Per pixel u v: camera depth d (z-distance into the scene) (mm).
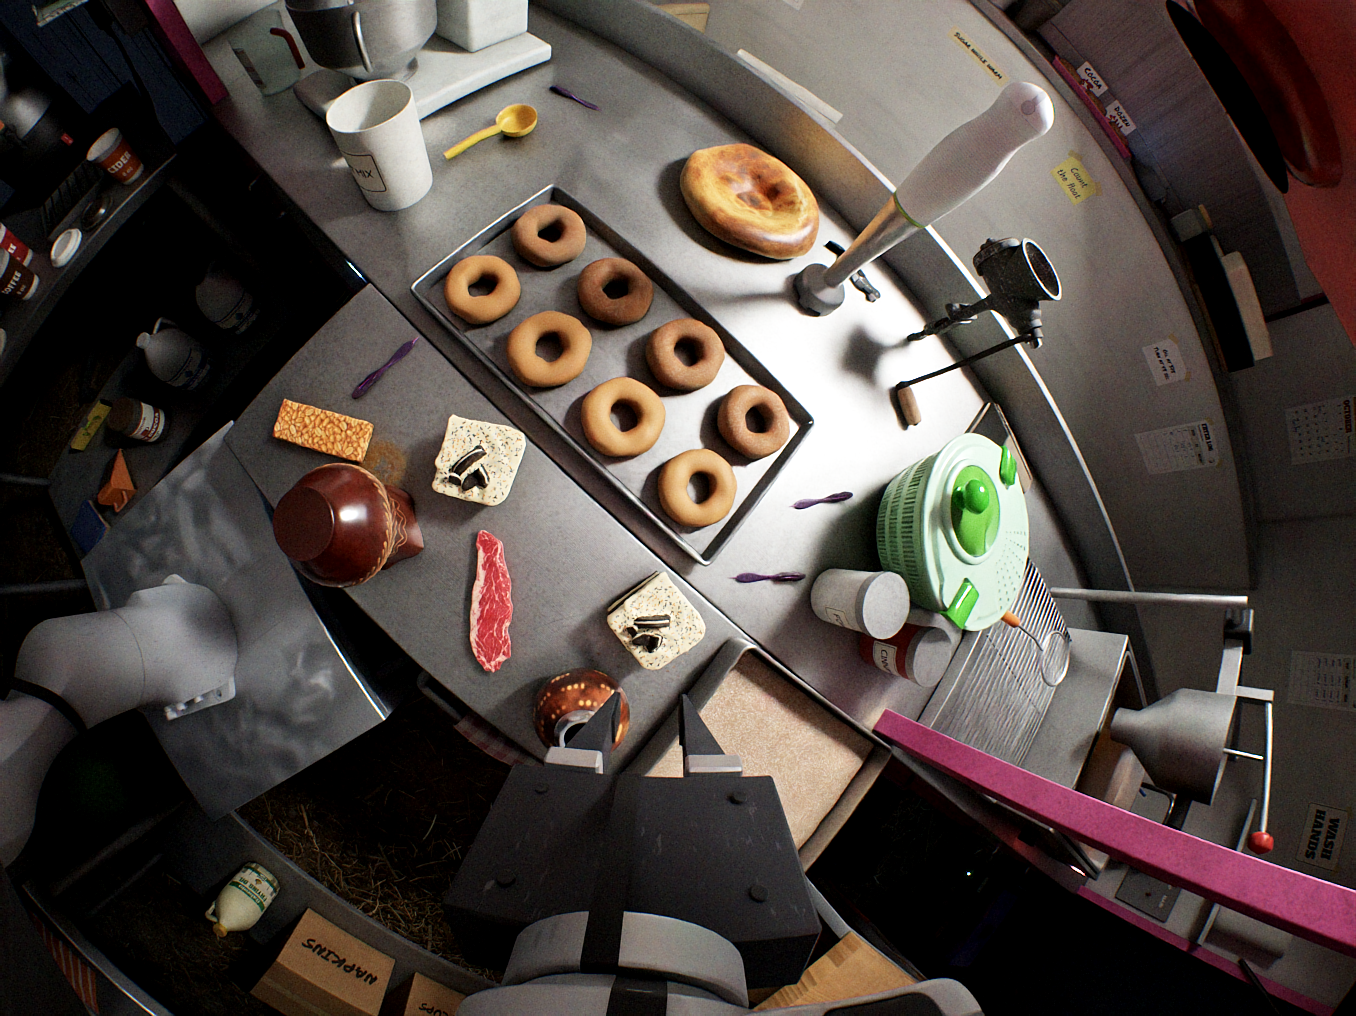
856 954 363
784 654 454
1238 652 262
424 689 392
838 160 493
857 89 842
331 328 368
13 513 618
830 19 703
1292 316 388
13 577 590
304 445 338
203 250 1019
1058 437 548
